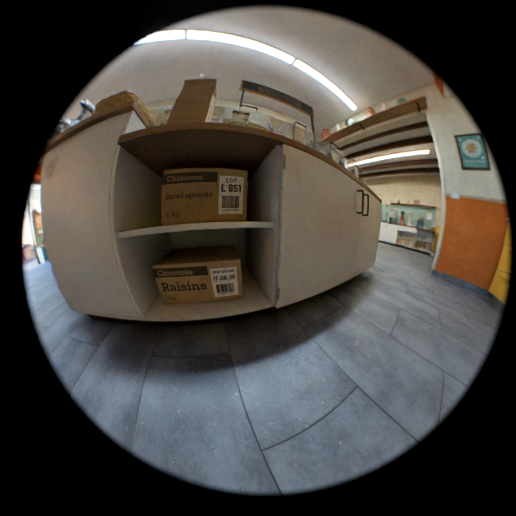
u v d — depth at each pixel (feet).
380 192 11.030
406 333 0.683
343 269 1.745
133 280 0.728
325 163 1.096
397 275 2.429
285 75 1.750
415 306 1.032
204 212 1.081
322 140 5.966
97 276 0.408
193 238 2.003
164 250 1.589
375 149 5.470
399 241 8.801
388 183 9.439
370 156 7.073
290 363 0.835
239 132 0.694
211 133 0.644
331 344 0.992
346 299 1.812
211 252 1.523
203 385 0.512
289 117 5.135
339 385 0.497
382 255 4.954
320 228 1.281
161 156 0.731
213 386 0.530
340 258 1.615
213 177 1.018
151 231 0.700
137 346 0.567
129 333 0.647
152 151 0.583
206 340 1.029
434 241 4.850
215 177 1.027
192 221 1.050
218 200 1.109
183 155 0.871
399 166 5.606
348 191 1.370
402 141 2.913
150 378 0.345
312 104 3.571
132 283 0.703
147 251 1.068
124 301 0.611
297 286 1.359
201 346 0.932
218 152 0.986
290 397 0.485
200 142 0.735
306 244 1.248
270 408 0.395
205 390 0.471
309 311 1.626
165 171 0.766
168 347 0.767
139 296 0.775
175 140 0.585
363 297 1.777
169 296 1.067
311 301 1.872
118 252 0.544
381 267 3.218
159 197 1.303
